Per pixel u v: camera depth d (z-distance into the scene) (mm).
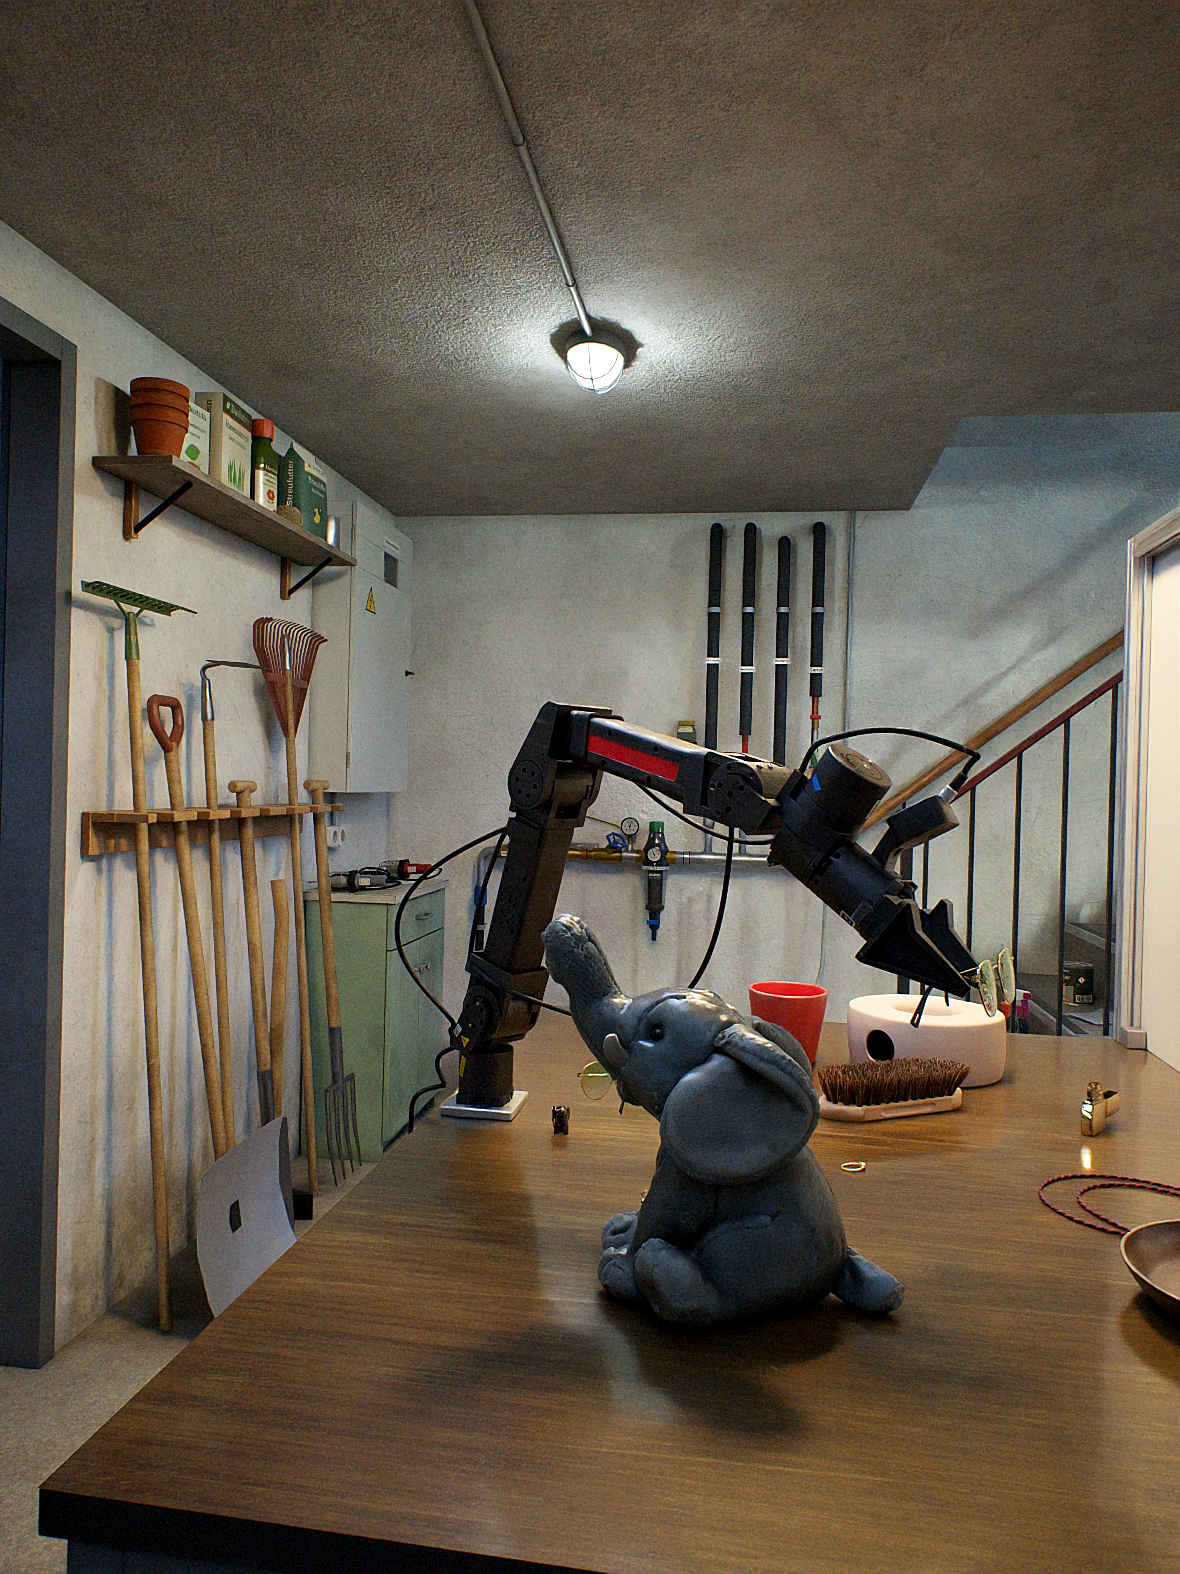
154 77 1566
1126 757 1638
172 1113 2660
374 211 1923
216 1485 573
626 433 3113
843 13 1402
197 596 2716
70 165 1800
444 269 2136
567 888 4081
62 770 2187
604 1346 723
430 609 4160
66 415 2172
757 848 3975
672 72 1527
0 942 2174
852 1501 572
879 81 1535
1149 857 1614
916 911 860
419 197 1873
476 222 1952
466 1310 767
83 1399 2064
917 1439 628
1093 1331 760
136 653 2318
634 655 4042
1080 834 3807
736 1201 757
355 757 3428
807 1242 753
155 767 2545
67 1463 588
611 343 2417
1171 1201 1007
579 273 2139
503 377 2703
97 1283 2368
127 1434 615
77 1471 581
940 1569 524
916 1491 582
